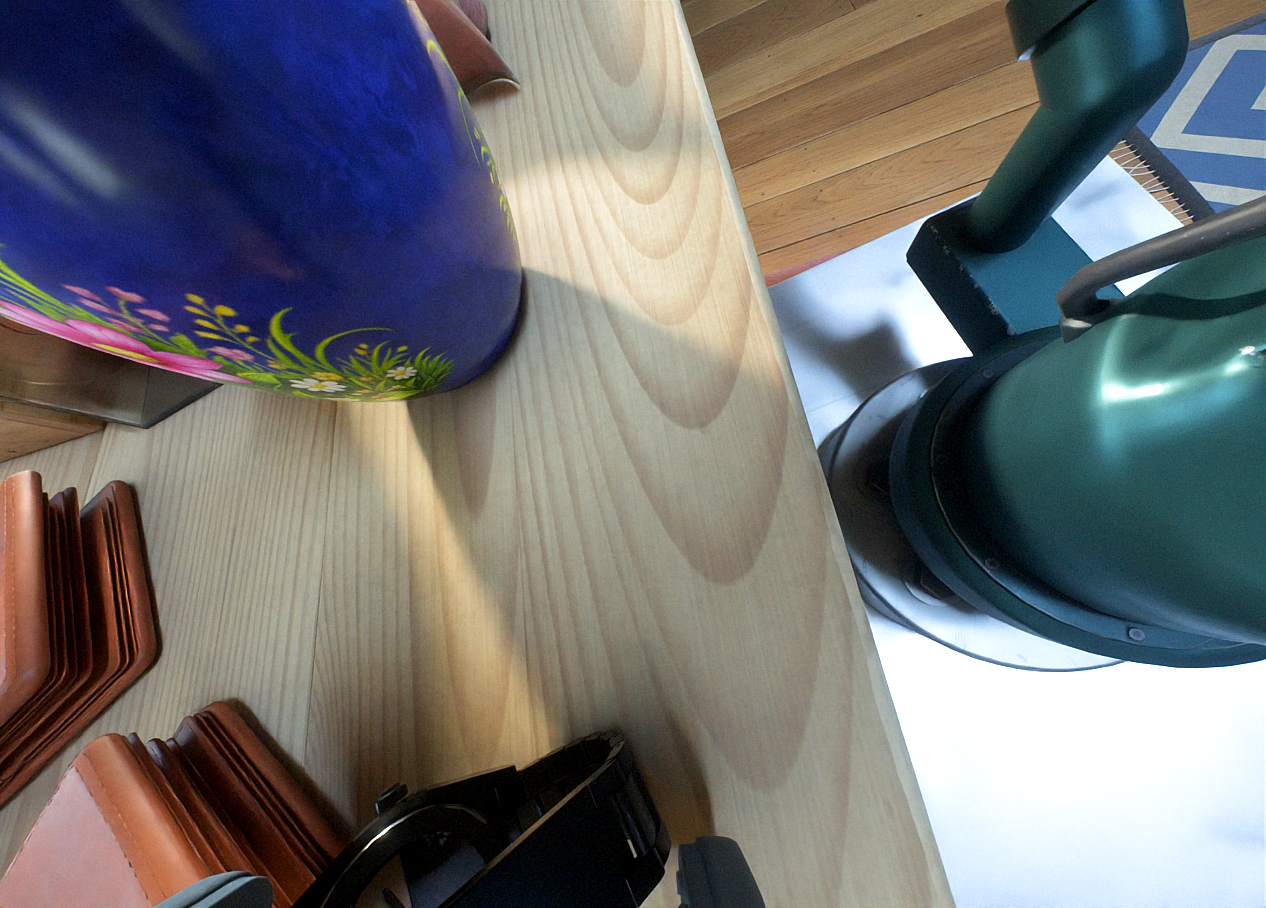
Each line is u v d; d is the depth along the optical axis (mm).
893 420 187
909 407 186
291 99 50
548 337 123
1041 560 102
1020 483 98
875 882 70
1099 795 168
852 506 183
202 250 53
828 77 1033
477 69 159
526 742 94
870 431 188
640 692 89
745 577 89
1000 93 887
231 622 131
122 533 151
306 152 54
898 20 1014
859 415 192
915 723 192
